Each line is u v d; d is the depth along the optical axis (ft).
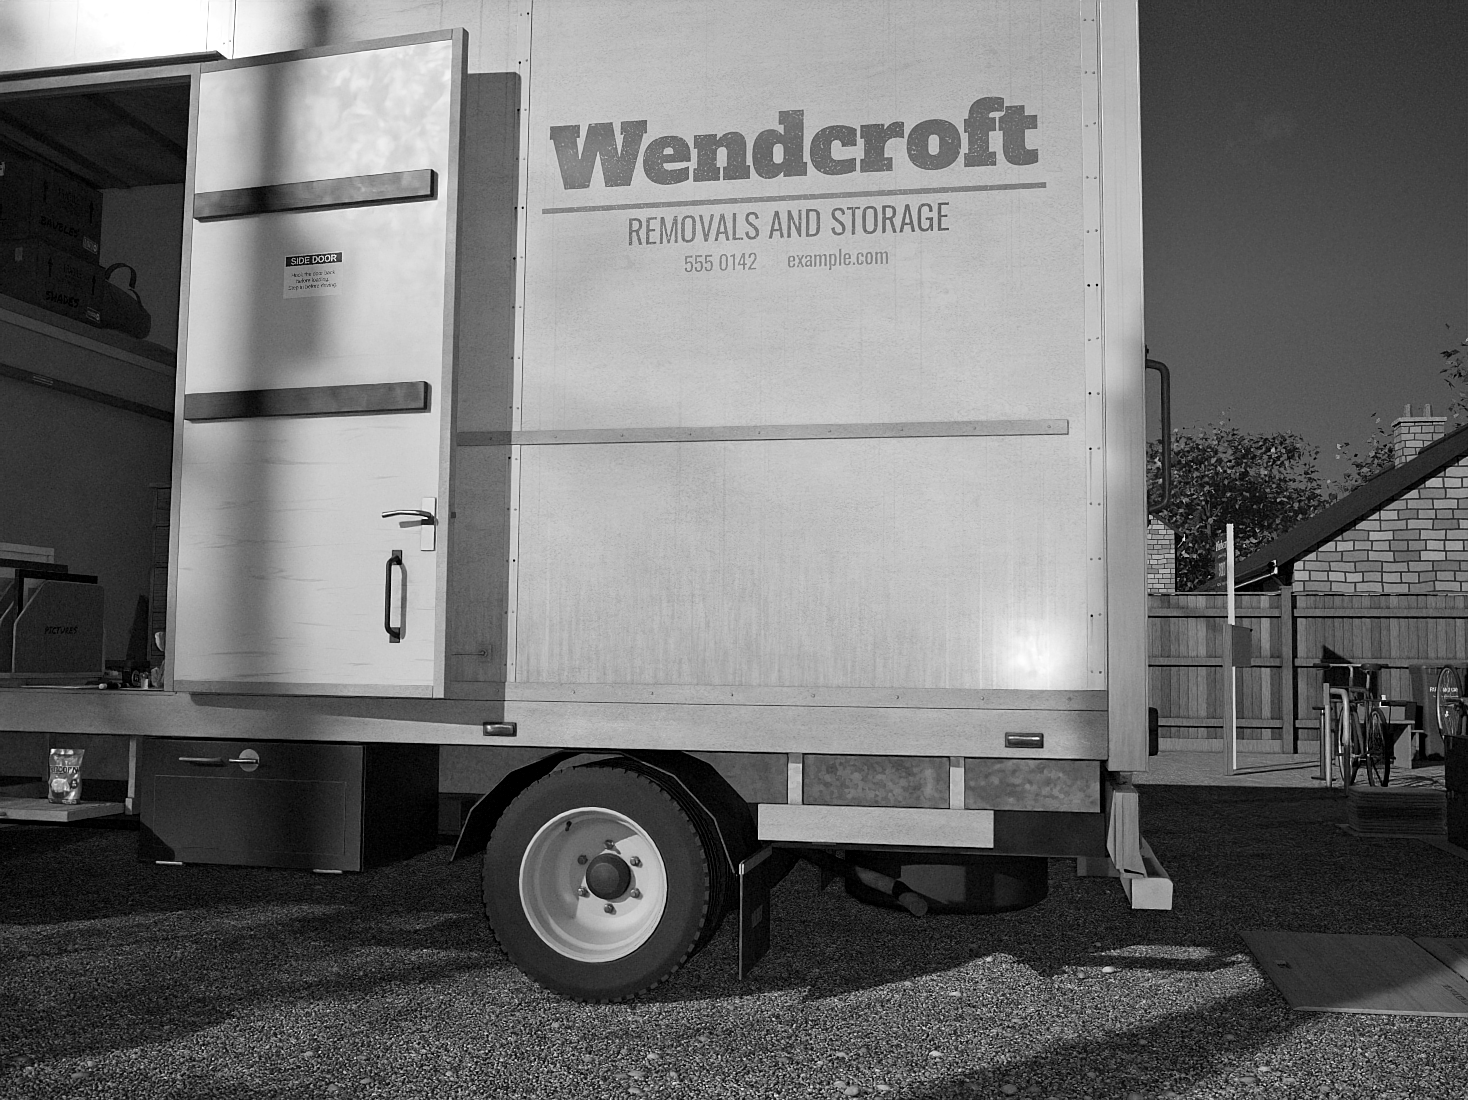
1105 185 12.875
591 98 13.943
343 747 14.027
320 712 14.008
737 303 13.494
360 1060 11.625
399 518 13.449
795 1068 11.632
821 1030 12.824
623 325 13.703
